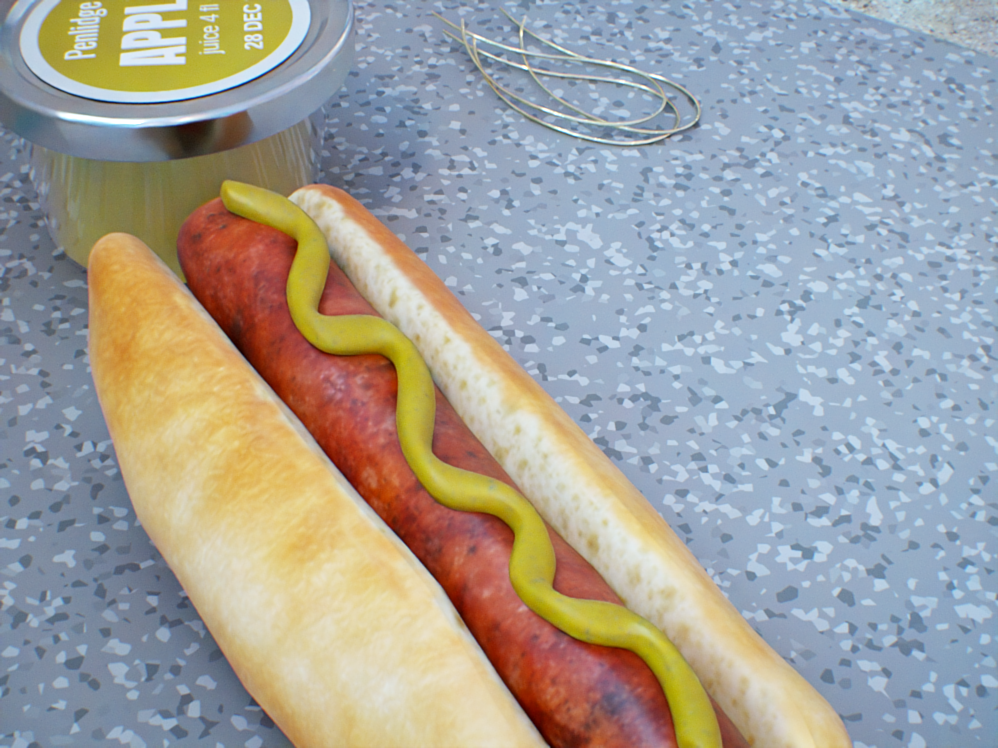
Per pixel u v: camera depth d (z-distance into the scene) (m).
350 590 0.210
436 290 0.257
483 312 0.320
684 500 0.284
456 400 0.244
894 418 0.301
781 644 0.260
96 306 0.257
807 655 0.258
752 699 0.201
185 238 0.266
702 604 0.211
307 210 0.276
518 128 0.370
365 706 0.205
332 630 0.209
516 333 0.316
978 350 0.317
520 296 0.324
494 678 0.197
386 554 0.211
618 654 0.201
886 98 0.387
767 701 0.200
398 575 0.208
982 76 0.398
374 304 0.260
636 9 0.414
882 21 0.417
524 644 0.206
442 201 0.348
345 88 0.381
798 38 0.407
